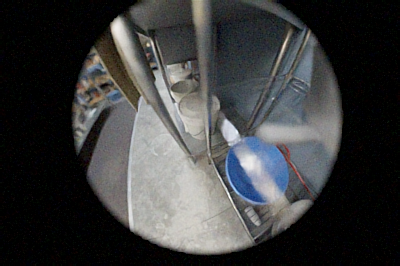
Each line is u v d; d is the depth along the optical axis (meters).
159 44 0.521
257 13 0.229
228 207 0.469
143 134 0.901
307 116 0.106
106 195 0.453
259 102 0.463
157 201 0.490
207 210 0.463
